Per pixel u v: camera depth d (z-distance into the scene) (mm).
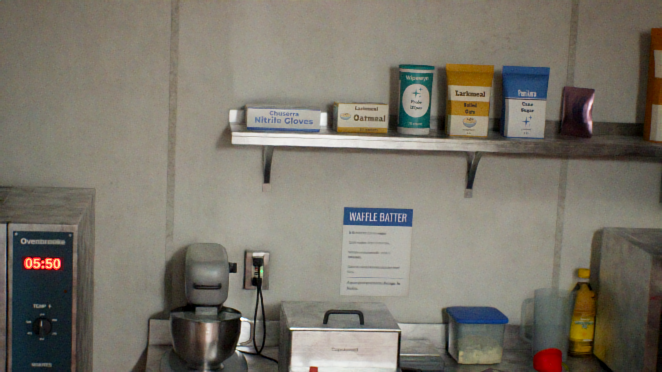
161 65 3776
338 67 3835
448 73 3731
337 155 3876
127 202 3826
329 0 3802
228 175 3848
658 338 3495
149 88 3782
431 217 3938
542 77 3759
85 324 3421
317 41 3816
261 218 3879
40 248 3102
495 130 3915
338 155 3876
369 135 3634
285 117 3639
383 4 3821
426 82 3686
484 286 3991
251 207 3871
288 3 3790
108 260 3847
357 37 3828
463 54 3872
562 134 3896
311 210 3893
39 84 3745
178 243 3863
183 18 3762
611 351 3758
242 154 3843
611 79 3935
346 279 3936
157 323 3867
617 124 3955
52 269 3112
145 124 3797
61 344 3144
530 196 3963
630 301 3611
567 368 3765
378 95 3862
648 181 3998
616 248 3739
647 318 3482
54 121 3766
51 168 3786
